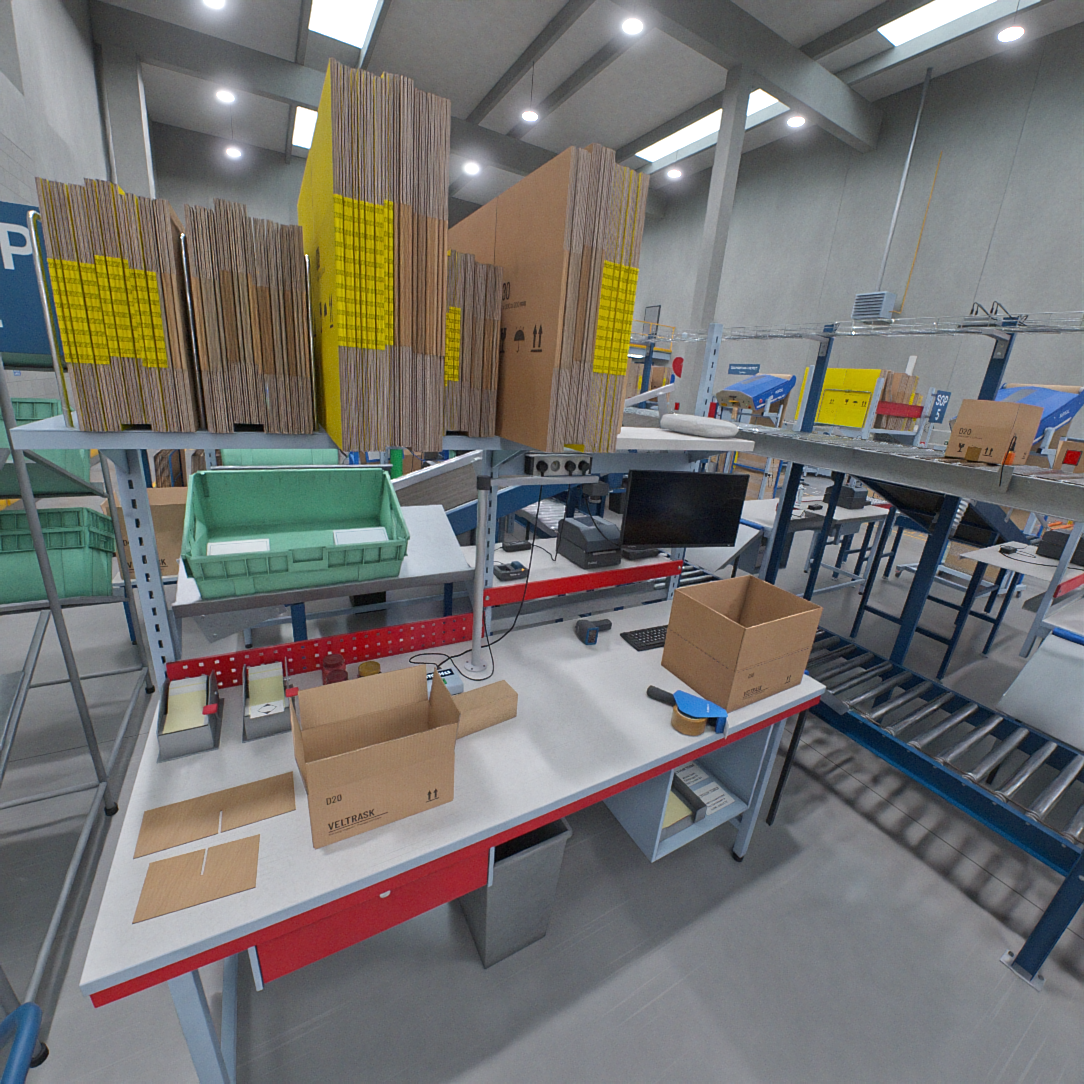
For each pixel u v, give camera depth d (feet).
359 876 2.994
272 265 2.498
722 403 25.006
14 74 18.796
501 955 5.068
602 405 2.994
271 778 3.634
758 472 26.024
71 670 5.578
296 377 2.692
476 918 5.028
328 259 2.264
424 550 5.888
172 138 63.084
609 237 2.671
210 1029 3.082
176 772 3.605
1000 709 7.269
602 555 6.706
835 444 7.045
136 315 2.270
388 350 2.320
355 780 3.115
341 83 1.887
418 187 2.140
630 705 4.907
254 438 2.724
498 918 4.786
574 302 2.689
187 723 3.754
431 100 2.076
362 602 12.118
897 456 6.238
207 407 2.530
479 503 4.732
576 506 19.503
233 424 2.643
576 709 4.775
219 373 2.500
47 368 6.503
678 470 6.749
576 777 3.936
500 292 3.109
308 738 3.555
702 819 5.543
